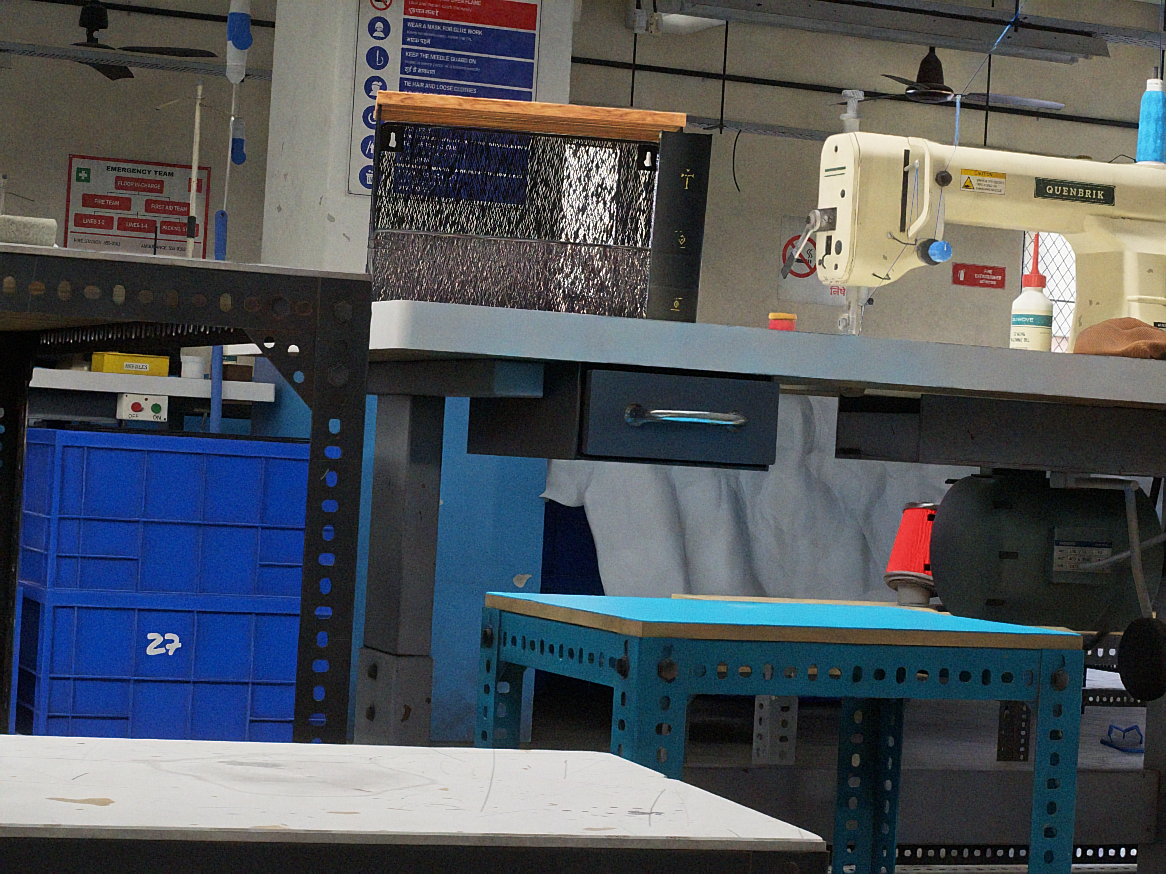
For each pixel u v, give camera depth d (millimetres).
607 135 2862
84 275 1928
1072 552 2950
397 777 1494
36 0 11857
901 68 13474
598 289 2714
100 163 11992
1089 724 7594
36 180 11891
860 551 6259
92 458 5541
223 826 1267
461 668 6216
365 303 2004
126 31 12028
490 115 2768
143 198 12067
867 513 6285
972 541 2979
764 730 3558
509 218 2870
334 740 2000
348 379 2000
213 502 5634
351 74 6095
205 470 5627
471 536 6220
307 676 1992
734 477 6152
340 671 2001
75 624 5520
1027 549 2948
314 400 1990
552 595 2318
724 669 6191
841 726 2450
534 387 2484
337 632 2000
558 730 6589
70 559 5527
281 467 5686
